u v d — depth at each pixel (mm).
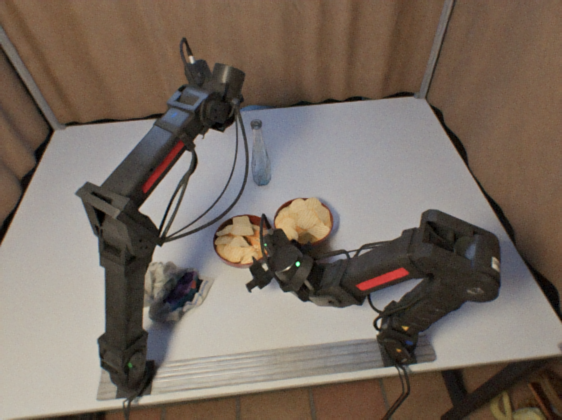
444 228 545
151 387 772
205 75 754
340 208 1095
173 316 874
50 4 1104
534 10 863
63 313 909
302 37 1258
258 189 1154
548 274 918
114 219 545
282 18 1184
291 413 1523
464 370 1608
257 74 1339
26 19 1115
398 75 1403
